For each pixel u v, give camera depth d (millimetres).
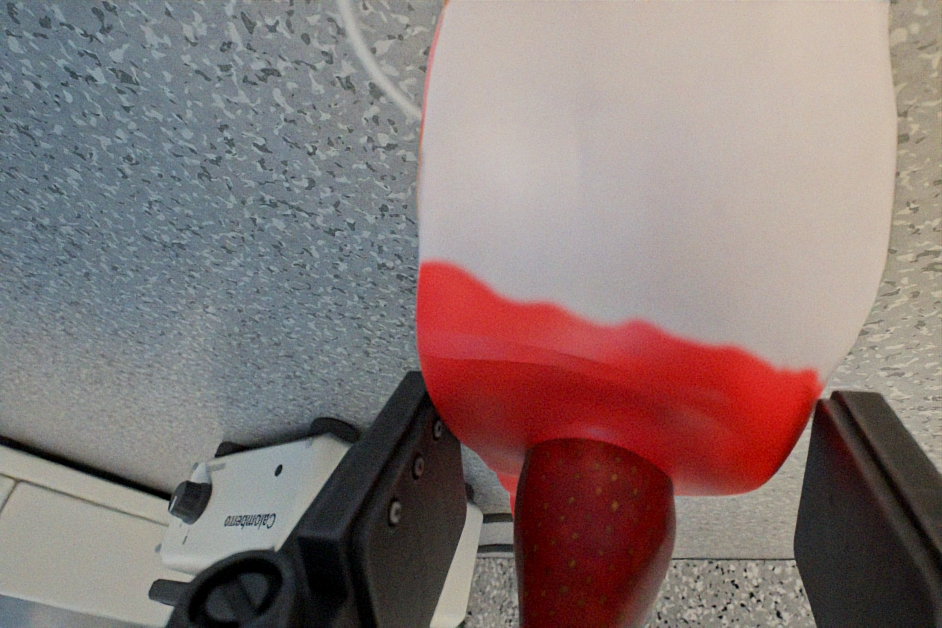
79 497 534
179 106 140
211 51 124
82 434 453
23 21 128
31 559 497
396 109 128
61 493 525
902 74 100
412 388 91
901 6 91
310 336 229
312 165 148
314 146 142
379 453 76
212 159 153
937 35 94
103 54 131
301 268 189
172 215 179
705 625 369
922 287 141
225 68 127
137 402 351
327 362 247
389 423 83
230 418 341
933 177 115
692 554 390
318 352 240
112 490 549
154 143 153
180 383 307
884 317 153
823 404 81
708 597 376
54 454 546
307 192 157
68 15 124
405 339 216
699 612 375
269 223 172
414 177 144
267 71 126
